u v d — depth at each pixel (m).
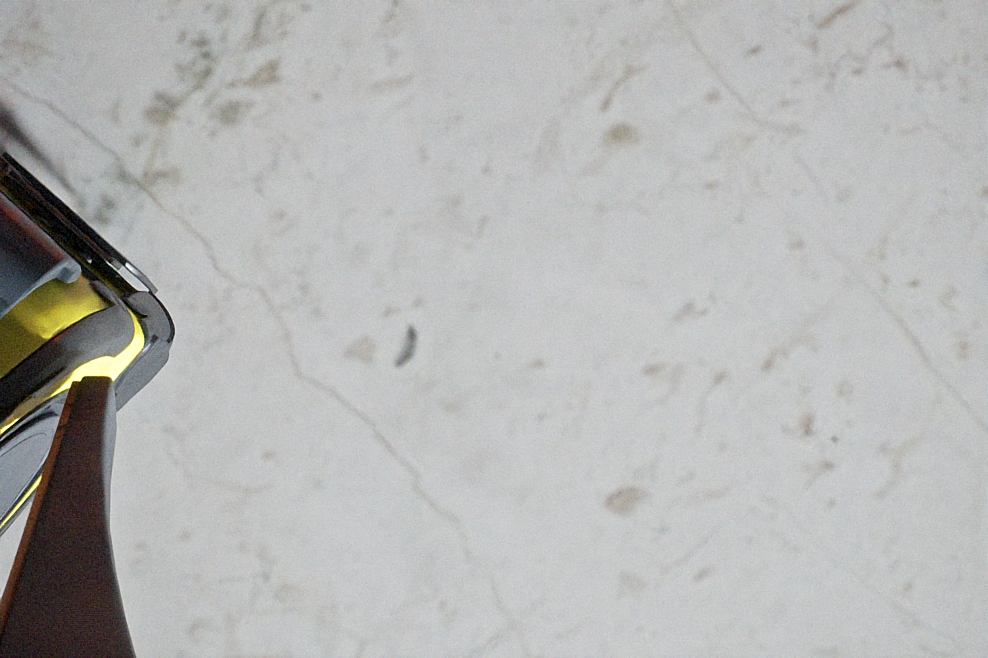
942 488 0.385
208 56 0.388
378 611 0.376
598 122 0.391
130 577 0.374
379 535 0.378
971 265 0.392
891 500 0.384
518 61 0.391
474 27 0.392
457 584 0.377
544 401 0.383
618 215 0.389
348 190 0.386
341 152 0.387
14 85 0.385
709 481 0.383
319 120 0.387
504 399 0.382
